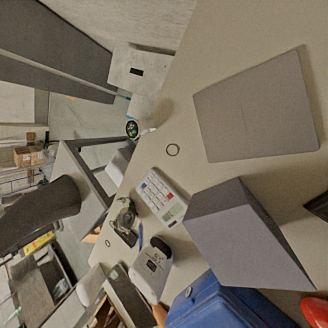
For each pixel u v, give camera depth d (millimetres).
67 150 607
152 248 309
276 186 196
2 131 1959
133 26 460
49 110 2338
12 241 422
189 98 248
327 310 165
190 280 311
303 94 158
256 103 184
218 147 221
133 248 420
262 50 182
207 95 218
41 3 655
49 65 787
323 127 162
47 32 703
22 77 724
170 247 320
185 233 299
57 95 2070
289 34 166
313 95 162
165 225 307
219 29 206
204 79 229
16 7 585
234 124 203
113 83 670
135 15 388
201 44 223
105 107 1447
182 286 328
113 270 482
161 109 286
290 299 207
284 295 210
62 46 785
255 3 179
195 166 262
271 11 172
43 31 690
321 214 162
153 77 534
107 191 1678
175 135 276
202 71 229
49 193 537
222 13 201
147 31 450
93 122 1622
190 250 299
